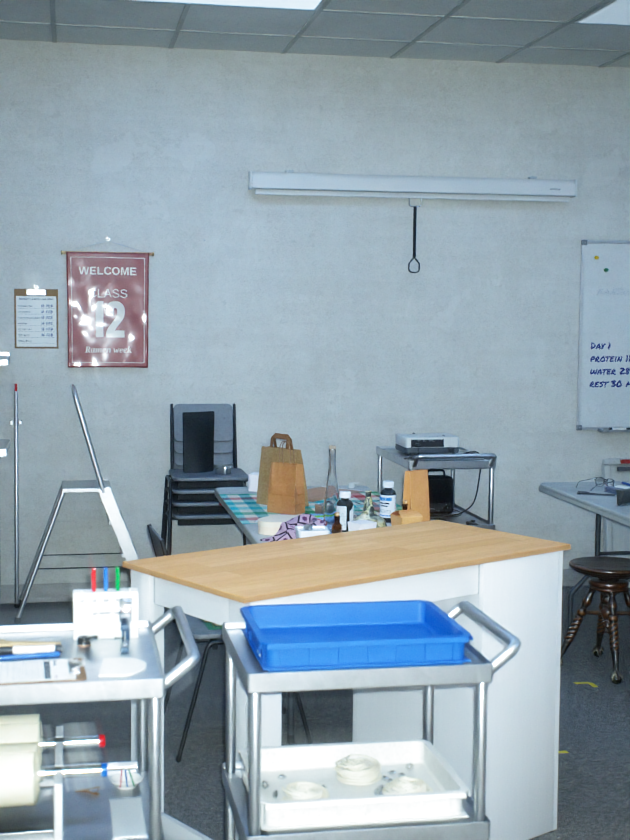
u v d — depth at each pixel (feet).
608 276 25.151
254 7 19.987
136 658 9.398
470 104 24.423
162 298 23.696
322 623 10.216
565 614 23.150
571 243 25.006
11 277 23.189
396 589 11.984
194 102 23.507
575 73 24.737
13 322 23.260
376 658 9.183
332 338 24.324
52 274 23.311
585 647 20.913
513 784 13.107
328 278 24.215
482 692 9.173
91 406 23.630
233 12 20.504
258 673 8.850
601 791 14.700
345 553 12.754
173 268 23.687
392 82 24.123
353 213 24.197
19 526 23.579
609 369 25.313
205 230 23.733
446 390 24.805
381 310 24.447
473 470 25.035
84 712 17.345
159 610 12.468
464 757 12.936
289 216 23.987
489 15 20.563
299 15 20.666
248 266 23.929
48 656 9.397
